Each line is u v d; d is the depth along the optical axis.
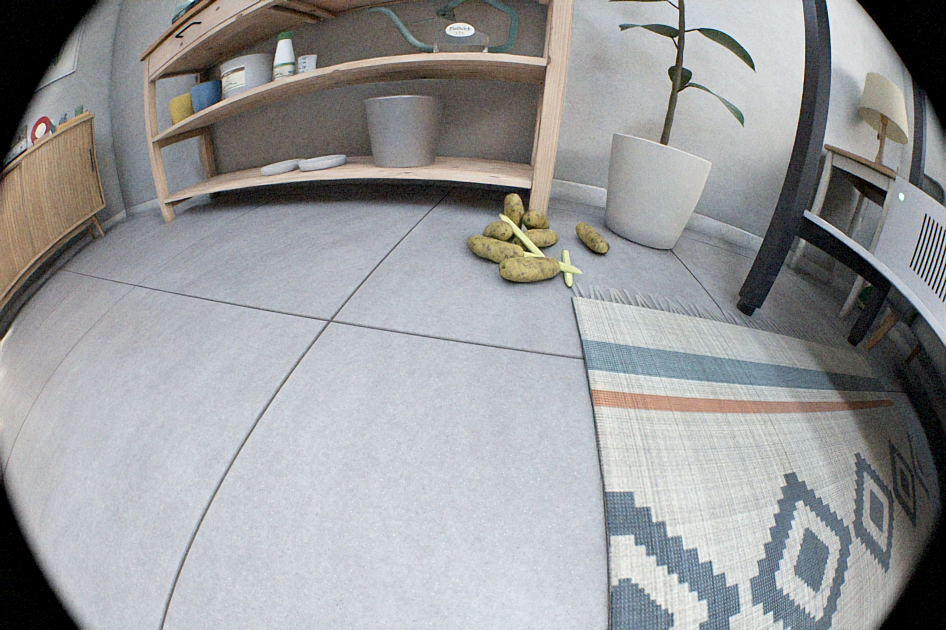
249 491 0.166
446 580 0.145
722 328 0.376
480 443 0.229
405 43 0.629
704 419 0.244
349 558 0.147
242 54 0.596
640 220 0.589
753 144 0.612
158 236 0.612
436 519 0.178
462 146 0.828
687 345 0.337
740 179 0.701
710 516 0.165
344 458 0.206
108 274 0.418
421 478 0.201
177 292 0.363
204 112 0.484
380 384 0.268
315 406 0.240
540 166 0.549
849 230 0.575
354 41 0.620
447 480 0.202
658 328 0.361
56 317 0.241
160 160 0.588
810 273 0.791
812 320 0.459
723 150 0.663
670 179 0.498
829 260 0.729
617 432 0.235
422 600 0.132
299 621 0.103
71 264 0.519
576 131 0.749
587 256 0.534
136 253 0.515
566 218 0.715
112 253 0.543
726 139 0.638
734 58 0.455
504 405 0.261
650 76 0.592
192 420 0.199
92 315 0.281
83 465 0.099
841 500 0.129
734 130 0.609
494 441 0.231
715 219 0.811
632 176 0.546
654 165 0.498
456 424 0.242
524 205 0.773
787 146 0.560
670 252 0.620
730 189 0.733
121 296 0.341
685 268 0.555
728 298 0.471
